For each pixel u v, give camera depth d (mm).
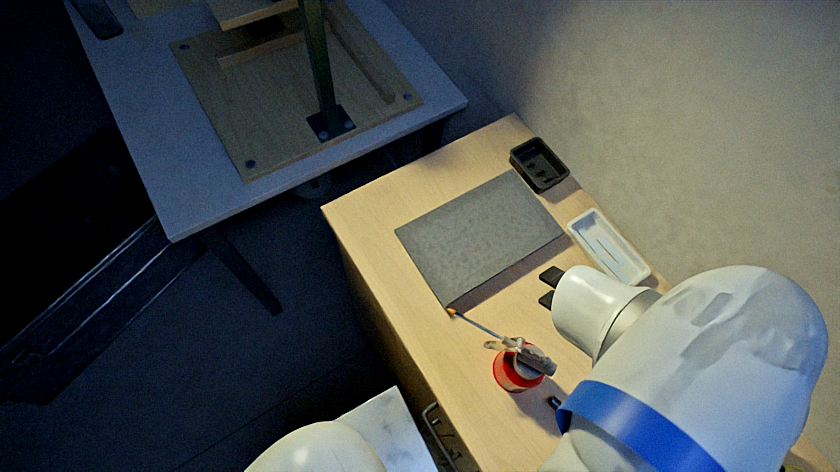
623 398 178
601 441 181
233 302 1555
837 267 519
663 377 179
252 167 890
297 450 232
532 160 859
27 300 1161
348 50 1048
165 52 1034
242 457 1343
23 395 1259
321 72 806
